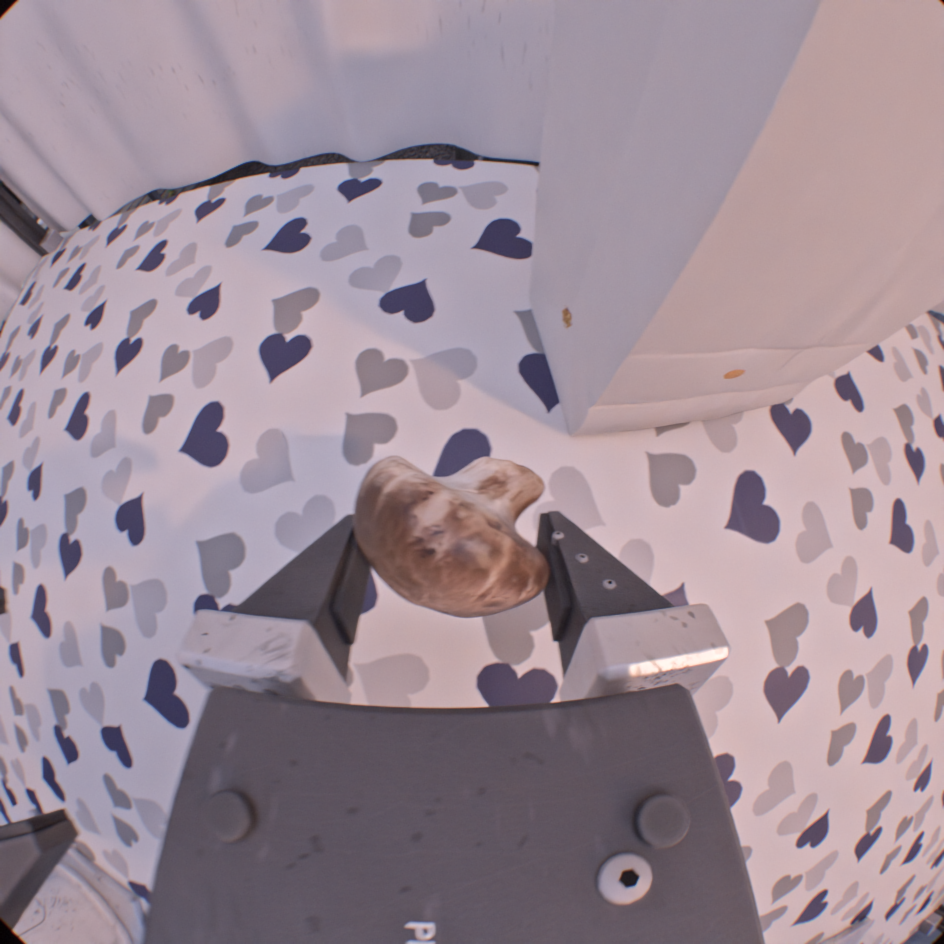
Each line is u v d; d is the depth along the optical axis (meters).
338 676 0.066
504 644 0.189
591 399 0.163
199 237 0.275
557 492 0.209
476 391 0.224
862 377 0.229
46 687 0.167
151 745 0.165
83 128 0.182
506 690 0.182
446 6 0.155
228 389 0.229
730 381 0.141
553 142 0.122
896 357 0.237
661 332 0.102
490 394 0.224
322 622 0.064
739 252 0.067
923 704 0.153
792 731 0.165
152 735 0.167
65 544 0.201
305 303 0.245
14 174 0.174
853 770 0.148
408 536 0.060
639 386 0.139
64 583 0.192
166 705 0.174
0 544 0.198
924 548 0.190
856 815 0.134
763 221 0.057
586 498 0.208
